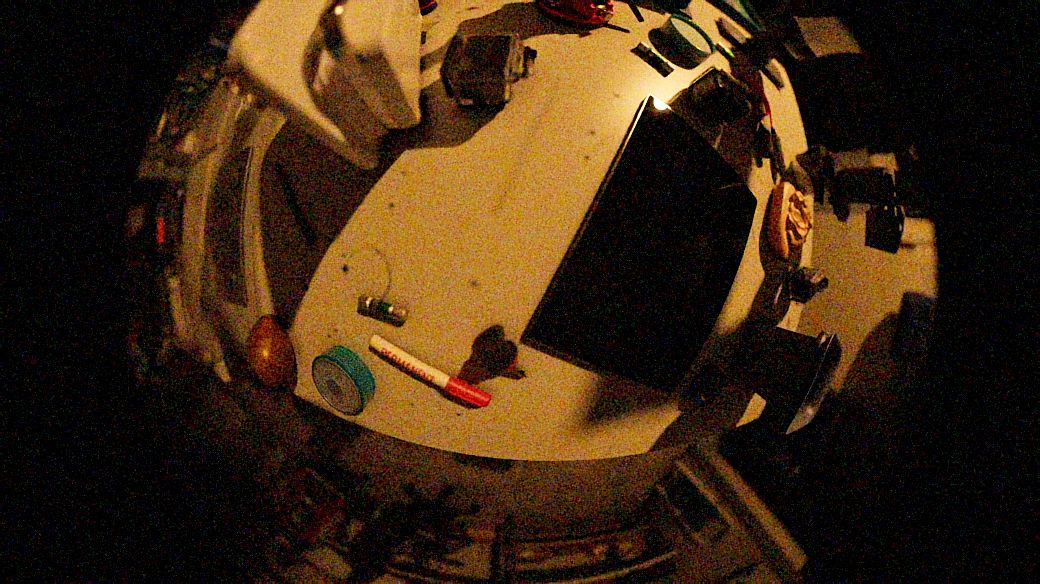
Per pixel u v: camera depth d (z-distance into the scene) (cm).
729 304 22.6
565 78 17.1
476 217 19.1
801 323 71.8
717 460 121.6
